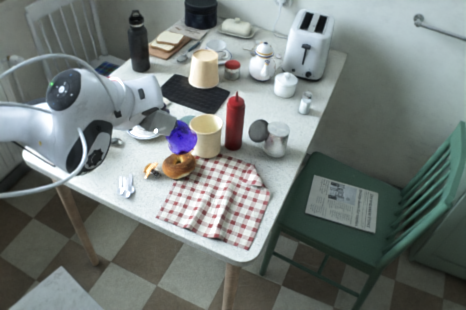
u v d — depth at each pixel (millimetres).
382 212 1403
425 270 1730
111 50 2284
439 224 1529
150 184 1055
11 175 1898
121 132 1194
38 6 1579
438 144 1737
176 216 984
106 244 1730
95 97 578
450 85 1527
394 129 1797
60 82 563
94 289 1569
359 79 1710
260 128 1168
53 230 1756
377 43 1560
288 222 1348
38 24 1742
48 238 1722
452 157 1119
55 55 497
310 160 1573
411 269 1731
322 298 1613
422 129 1727
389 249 1288
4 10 1529
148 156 1130
